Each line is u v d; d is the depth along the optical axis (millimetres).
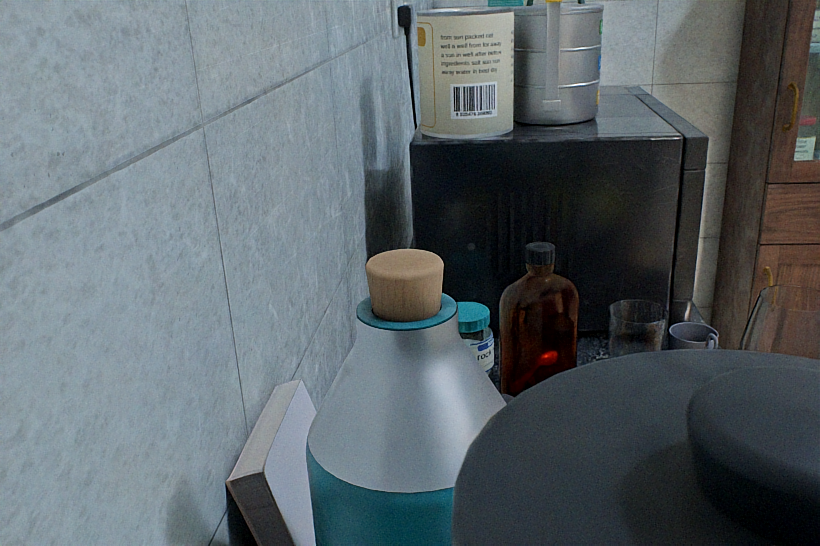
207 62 480
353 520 391
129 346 375
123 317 369
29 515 294
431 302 389
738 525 147
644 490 161
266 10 605
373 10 1151
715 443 146
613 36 2282
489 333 999
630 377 209
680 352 222
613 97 1278
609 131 1006
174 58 430
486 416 399
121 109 368
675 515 153
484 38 961
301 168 714
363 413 389
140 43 388
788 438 143
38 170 301
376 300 390
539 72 1039
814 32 1973
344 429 394
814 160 2010
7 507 281
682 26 2252
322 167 802
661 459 170
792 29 1895
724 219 2420
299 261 705
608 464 171
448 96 990
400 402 383
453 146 994
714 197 2429
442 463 380
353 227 978
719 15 2231
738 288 2285
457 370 395
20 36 290
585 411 193
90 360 339
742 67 2239
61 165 317
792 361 214
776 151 2007
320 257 791
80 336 331
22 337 290
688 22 2246
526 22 1027
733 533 146
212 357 486
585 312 1062
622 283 1040
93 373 341
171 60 426
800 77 1934
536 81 1045
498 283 1059
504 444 182
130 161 377
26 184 293
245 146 553
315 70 772
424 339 383
